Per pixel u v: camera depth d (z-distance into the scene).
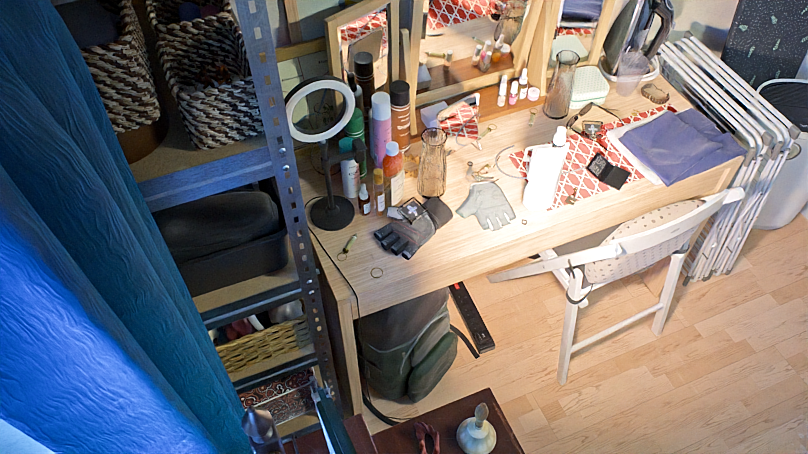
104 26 0.871
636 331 2.406
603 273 1.864
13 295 0.547
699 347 2.366
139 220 0.808
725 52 2.264
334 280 1.648
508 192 1.823
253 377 1.487
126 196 0.770
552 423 2.196
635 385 2.278
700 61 2.112
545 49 1.935
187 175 0.967
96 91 0.762
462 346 2.371
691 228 1.872
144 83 0.861
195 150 0.981
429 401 2.244
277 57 1.673
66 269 0.564
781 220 2.614
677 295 2.499
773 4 2.184
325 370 1.596
